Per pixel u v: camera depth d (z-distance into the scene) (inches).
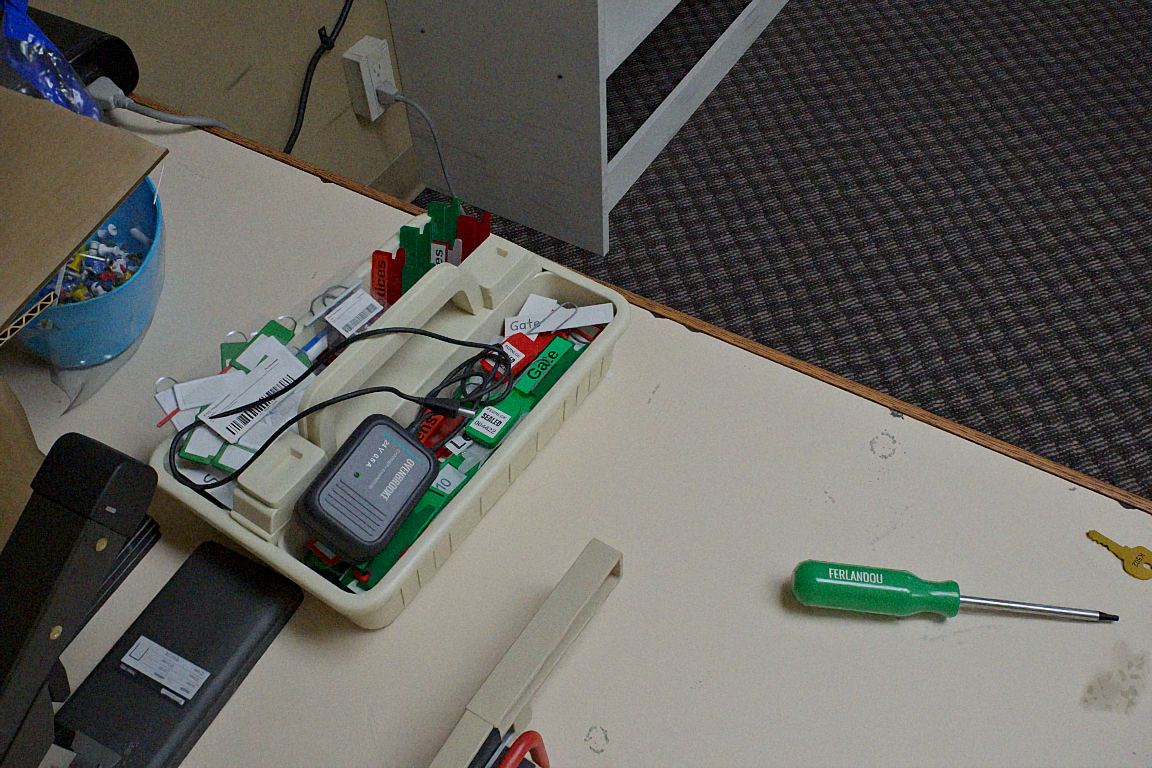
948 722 23.83
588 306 29.05
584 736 23.95
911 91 85.55
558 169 71.32
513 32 65.00
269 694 24.85
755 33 90.17
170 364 31.36
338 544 23.83
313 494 23.46
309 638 25.70
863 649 24.99
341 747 24.00
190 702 24.01
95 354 30.75
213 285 33.34
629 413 29.59
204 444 26.29
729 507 27.56
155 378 31.04
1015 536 26.71
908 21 91.65
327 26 65.28
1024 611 25.05
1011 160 79.87
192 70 57.52
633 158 77.98
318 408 24.56
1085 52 87.93
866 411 29.32
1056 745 23.42
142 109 37.25
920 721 23.87
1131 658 24.60
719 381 30.18
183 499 25.54
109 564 20.59
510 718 22.10
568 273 29.70
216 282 33.42
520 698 22.42
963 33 90.25
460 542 26.90
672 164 81.05
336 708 24.58
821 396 29.70
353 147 71.98
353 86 68.76
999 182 78.39
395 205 35.35
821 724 23.91
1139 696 24.04
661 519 27.41
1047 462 28.10
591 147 68.25
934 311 70.71
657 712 24.23
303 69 64.91
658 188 79.40
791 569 26.37
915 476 27.94
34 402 30.65
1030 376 66.99
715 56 84.26
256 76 61.76
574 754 23.70
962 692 24.25
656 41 91.21
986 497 27.45
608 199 76.91
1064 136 81.37
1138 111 82.90
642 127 78.32
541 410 26.74
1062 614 25.00
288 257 34.01
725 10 93.75
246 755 23.97
